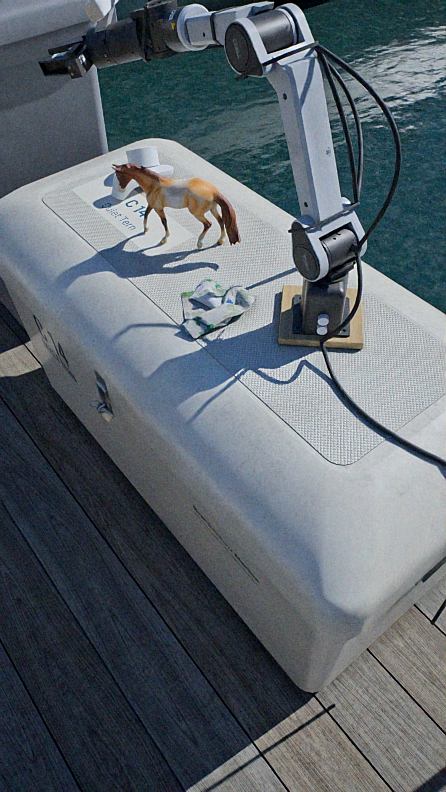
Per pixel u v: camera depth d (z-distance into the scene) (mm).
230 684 1212
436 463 813
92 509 1477
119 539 1423
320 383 898
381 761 1120
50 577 1367
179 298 1030
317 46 746
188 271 1076
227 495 846
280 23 757
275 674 1222
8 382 1753
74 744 1151
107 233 1157
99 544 1416
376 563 756
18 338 1893
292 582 782
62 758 1137
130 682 1220
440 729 1160
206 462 874
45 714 1186
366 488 786
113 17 1422
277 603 953
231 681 1216
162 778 1112
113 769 1123
